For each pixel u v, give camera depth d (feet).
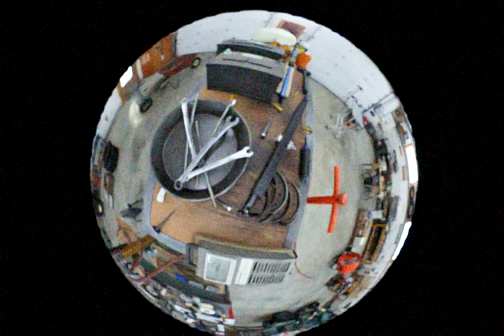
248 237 1.213
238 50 1.031
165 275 1.812
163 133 1.005
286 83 1.541
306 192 1.436
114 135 3.365
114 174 3.354
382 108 4.633
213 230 1.150
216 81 1.209
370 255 5.711
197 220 1.131
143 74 3.565
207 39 4.267
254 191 1.094
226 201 1.228
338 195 1.090
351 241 6.273
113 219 2.557
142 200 3.998
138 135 4.380
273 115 1.511
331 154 6.854
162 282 1.414
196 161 1.039
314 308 3.407
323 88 8.596
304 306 4.505
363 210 6.694
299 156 1.489
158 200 0.979
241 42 0.893
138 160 4.275
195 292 1.808
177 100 5.269
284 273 0.911
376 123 8.129
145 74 3.874
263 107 1.506
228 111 1.198
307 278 5.200
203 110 1.203
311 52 4.912
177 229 1.055
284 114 1.556
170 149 1.098
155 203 1.033
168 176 1.055
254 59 0.967
